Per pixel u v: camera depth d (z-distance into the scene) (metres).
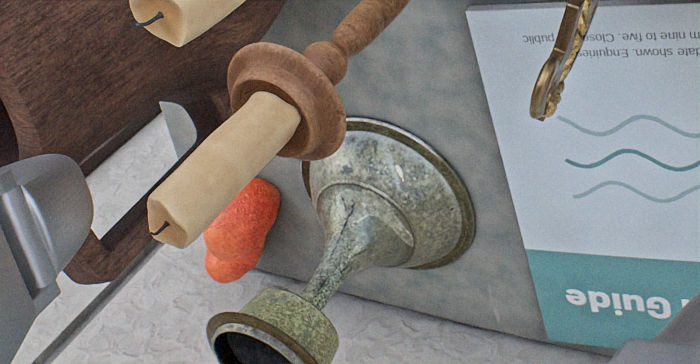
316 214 0.462
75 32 0.232
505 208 0.403
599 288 0.397
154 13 0.151
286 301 0.335
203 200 0.186
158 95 0.284
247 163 0.200
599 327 0.411
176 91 0.303
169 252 0.546
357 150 0.403
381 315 0.483
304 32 0.397
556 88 0.207
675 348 0.082
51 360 0.468
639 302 0.392
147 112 0.699
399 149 0.401
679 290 0.378
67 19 0.230
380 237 0.391
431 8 0.362
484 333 0.464
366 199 0.394
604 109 0.345
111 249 0.264
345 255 0.381
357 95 0.404
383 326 0.475
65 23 0.229
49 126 0.226
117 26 0.246
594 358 0.440
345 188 0.399
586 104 0.348
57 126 0.229
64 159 0.160
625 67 0.332
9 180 0.136
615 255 0.382
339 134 0.224
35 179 0.144
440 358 0.450
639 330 0.401
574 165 0.366
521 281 0.424
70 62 0.230
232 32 0.299
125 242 0.268
